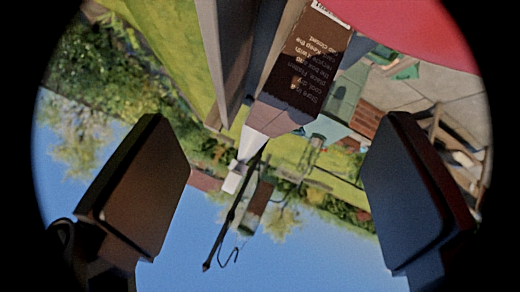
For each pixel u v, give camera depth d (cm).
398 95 192.3
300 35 13.0
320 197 1828.3
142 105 616.0
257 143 35.5
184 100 752.8
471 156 177.7
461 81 133.7
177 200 7.4
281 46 26.4
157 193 6.1
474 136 180.1
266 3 20.4
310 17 13.2
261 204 69.5
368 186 7.0
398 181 5.0
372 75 184.9
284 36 24.2
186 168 8.1
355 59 22.4
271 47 27.5
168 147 6.8
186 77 488.4
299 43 12.9
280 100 12.5
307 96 12.8
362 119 228.5
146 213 5.6
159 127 6.3
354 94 147.0
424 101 179.8
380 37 5.0
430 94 167.2
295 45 12.9
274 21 22.5
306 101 12.8
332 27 13.5
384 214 5.7
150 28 313.2
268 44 27.2
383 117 5.9
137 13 278.4
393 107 215.1
